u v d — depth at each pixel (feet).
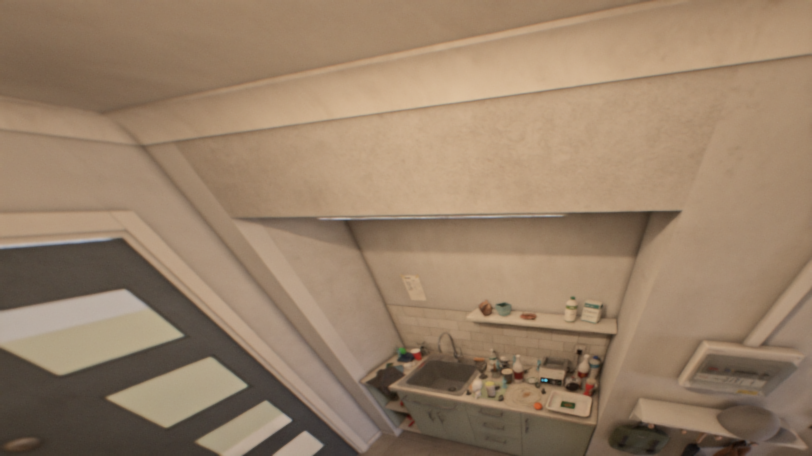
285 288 4.343
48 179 2.628
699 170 1.958
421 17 1.460
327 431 6.403
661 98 1.755
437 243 4.955
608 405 4.248
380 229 5.068
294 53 1.766
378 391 6.832
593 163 2.095
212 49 1.699
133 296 3.322
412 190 2.629
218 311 3.996
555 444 5.957
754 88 1.624
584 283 4.738
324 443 6.402
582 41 1.607
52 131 2.589
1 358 2.610
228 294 4.107
